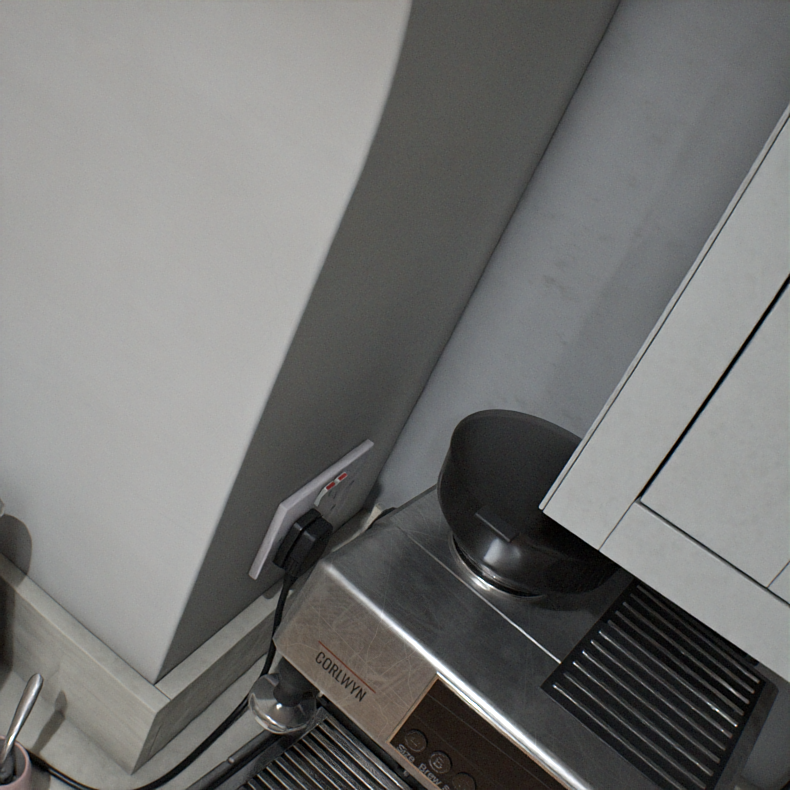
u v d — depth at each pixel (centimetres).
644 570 49.8
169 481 65.0
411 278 69.0
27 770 67.2
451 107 55.6
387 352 75.2
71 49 56.8
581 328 84.0
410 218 61.1
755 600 47.2
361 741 82.5
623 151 76.8
